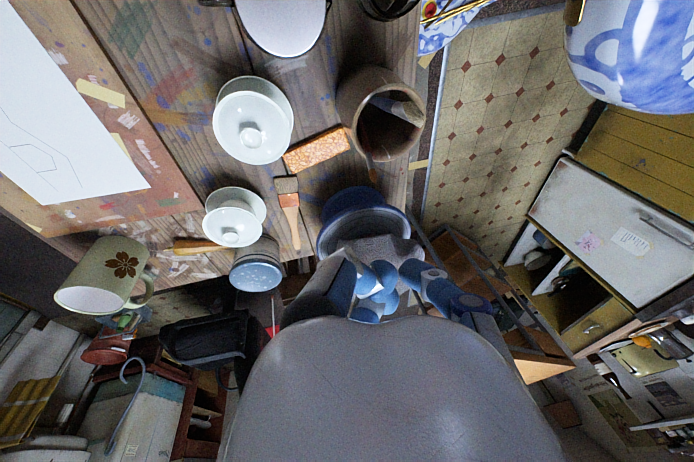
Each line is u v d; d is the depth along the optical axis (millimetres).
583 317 1637
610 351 1681
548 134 1426
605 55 219
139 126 356
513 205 1818
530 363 1015
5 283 1459
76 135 348
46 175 378
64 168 376
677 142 1027
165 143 387
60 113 327
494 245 2153
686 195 1035
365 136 320
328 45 337
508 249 2243
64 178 386
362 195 513
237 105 297
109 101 329
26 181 378
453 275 1870
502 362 50
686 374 1601
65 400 1741
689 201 1030
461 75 1110
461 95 1173
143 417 1800
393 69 373
